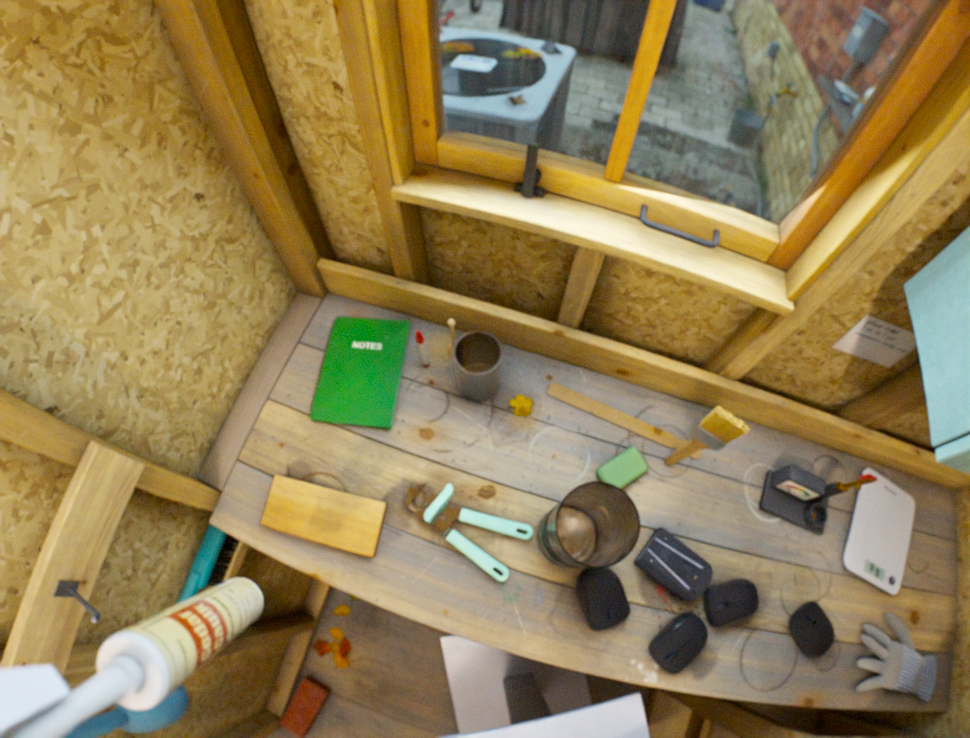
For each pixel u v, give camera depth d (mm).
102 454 377
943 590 590
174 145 427
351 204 704
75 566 346
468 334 676
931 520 657
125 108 337
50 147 272
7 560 305
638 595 613
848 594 602
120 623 499
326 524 626
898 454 658
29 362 319
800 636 555
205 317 594
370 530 626
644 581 623
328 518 630
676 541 623
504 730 548
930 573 608
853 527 640
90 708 122
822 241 425
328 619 1286
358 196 680
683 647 547
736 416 754
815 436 715
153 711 413
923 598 586
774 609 598
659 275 630
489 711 1172
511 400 742
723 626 589
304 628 1160
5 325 282
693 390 727
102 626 460
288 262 742
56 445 326
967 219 329
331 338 774
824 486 617
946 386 297
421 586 610
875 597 596
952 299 305
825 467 710
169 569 616
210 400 657
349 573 612
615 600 580
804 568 627
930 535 644
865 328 544
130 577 520
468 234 690
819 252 428
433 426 723
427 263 786
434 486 679
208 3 323
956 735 434
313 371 757
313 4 383
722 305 635
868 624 566
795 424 705
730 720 734
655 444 723
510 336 771
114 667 155
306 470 678
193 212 502
